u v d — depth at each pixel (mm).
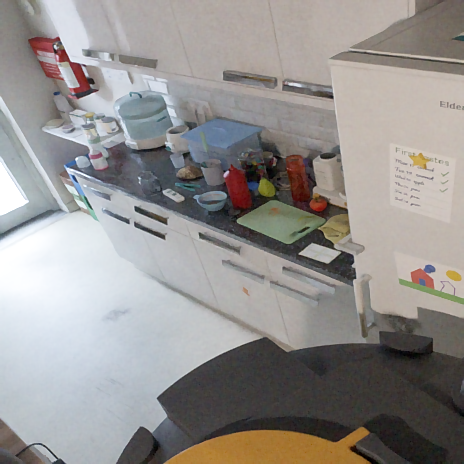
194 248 2651
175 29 2096
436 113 1159
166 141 2884
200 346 2945
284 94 1950
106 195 2856
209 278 2775
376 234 1546
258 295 2540
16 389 2911
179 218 2538
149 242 2975
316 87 1798
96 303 3362
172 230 2678
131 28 2269
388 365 1348
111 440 2566
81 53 2656
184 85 2842
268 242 2179
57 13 2557
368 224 1540
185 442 1268
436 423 1142
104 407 2724
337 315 2196
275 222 2263
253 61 1941
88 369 2942
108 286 3475
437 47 1191
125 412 2680
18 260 3865
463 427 1125
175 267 2973
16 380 2962
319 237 2152
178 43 2139
